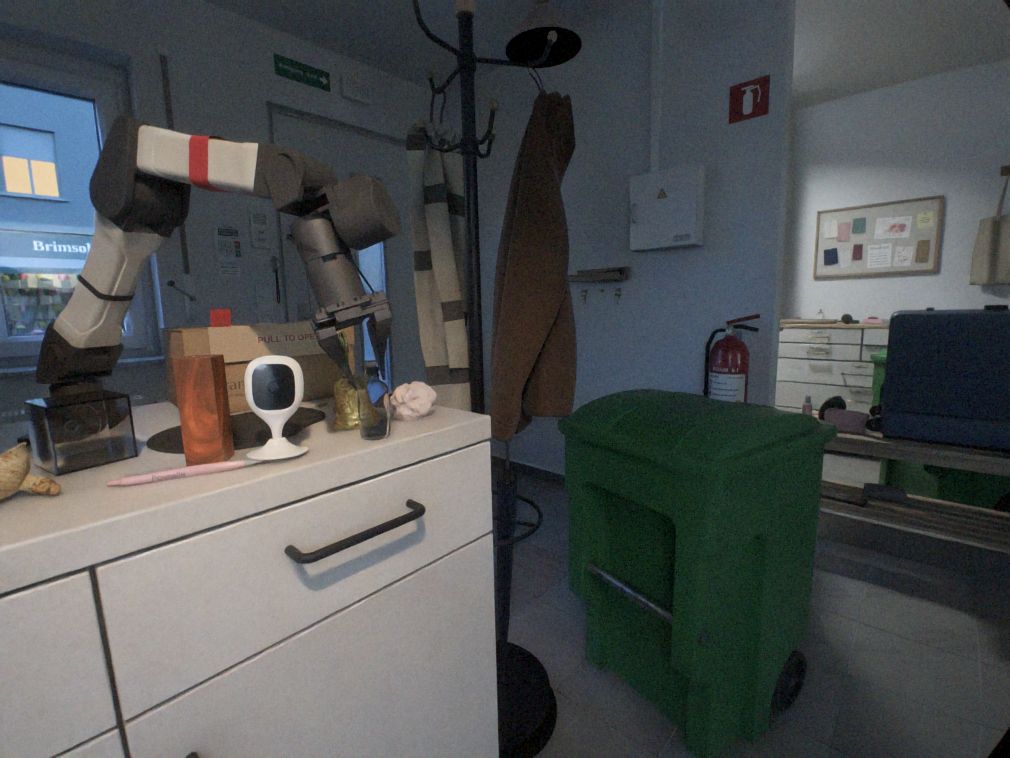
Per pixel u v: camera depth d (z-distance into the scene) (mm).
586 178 2431
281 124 2372
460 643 701
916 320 1631
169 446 569
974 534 1739
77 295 634
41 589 352
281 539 488
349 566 551
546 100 1002
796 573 1131
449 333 1152
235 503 451
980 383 1563
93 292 624
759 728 1123
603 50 2276
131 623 397
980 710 1146
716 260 2039
